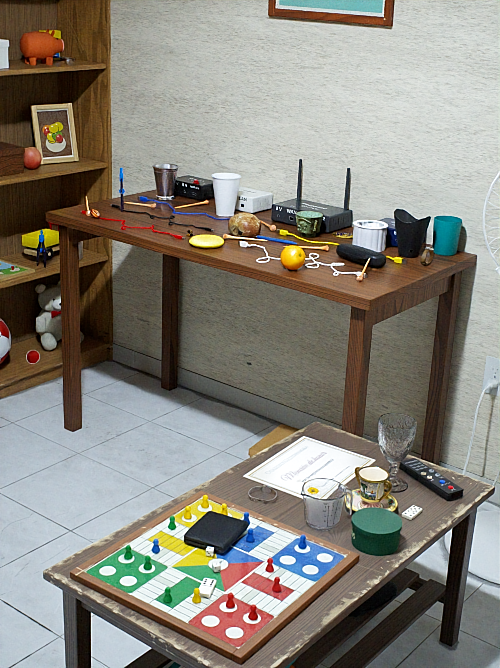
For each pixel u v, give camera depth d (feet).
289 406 11.418
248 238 9.570
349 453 7.865
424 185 9.634
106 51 11.716
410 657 7.723
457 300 9.568
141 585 6.052
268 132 10.634
